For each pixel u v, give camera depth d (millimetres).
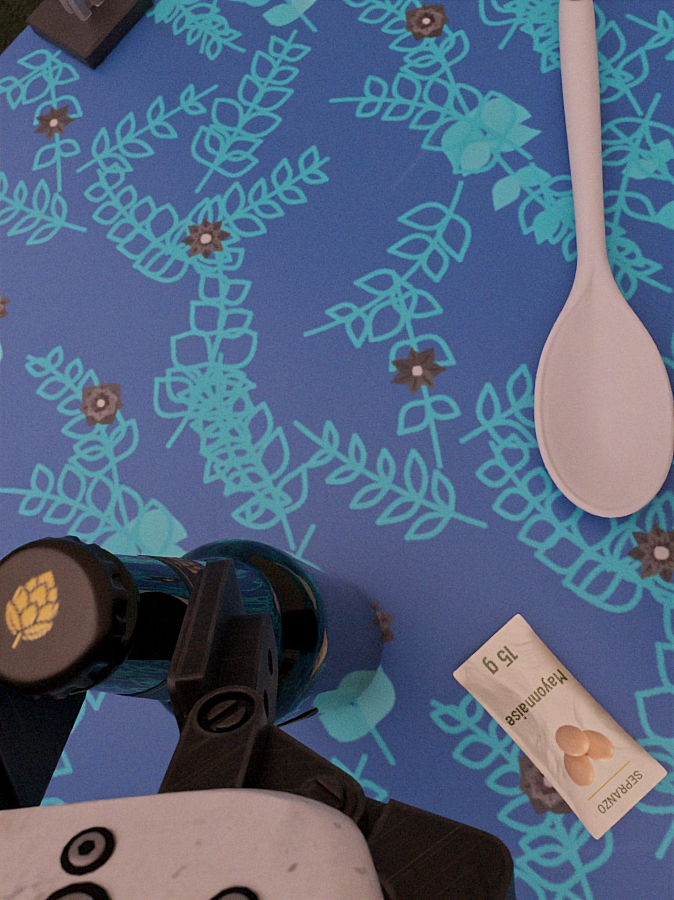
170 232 427
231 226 420
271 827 81
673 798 304
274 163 426
